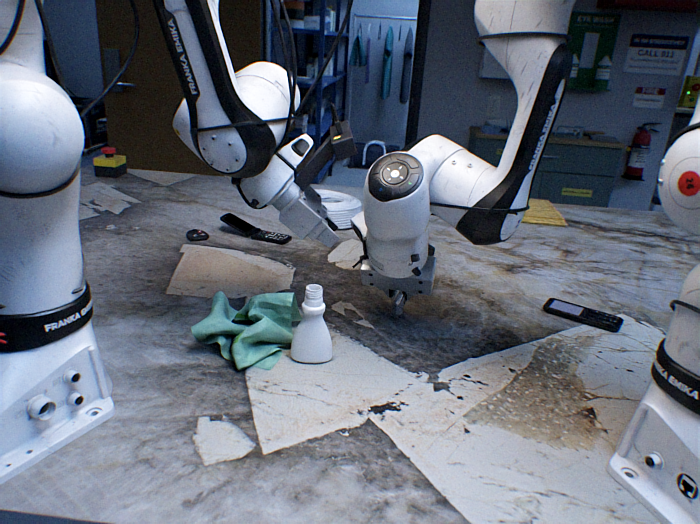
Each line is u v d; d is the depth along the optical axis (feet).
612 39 9.909
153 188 5.138
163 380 2.372
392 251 2.466
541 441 2.146
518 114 2.183
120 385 2.322
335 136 2.557
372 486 1.880
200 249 3.795
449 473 1.958
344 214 4.289
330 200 4.598
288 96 2.365
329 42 20.049
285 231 4.240
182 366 2.478
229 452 1.992
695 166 1.484
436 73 10.457
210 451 1.991
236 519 1.721
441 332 2.906
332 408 2.261
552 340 2.895
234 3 10.112
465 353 2.723
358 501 1.816
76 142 1.636
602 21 9.823
